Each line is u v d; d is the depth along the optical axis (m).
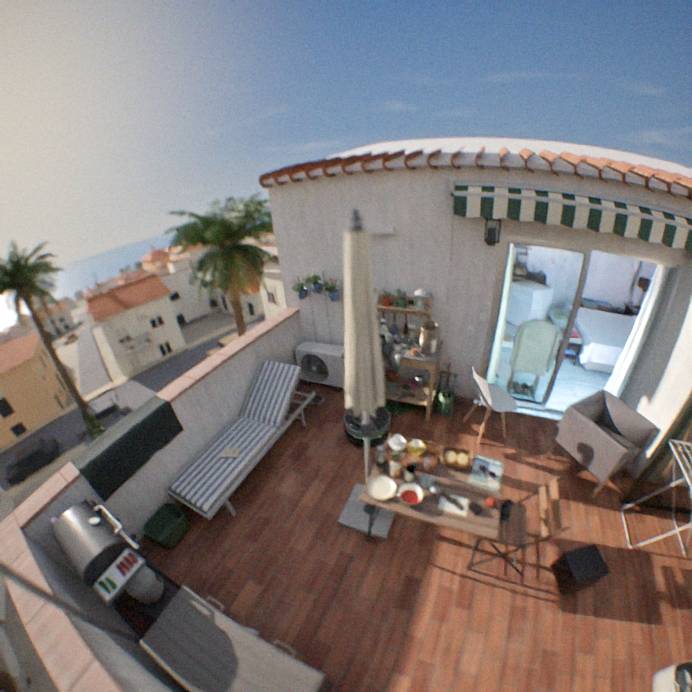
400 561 2.076
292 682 1.031
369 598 1.852
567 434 2.396
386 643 1.574
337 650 1.555
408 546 2.176
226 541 2.281
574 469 2.556
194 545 2.236
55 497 1.461
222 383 2.945
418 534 2.256
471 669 1.353
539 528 2.121
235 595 1.884
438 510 1.684
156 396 2.390
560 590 1.620
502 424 3.003
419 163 2.335
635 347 2.572
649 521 1.882
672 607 1.236
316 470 2.928
